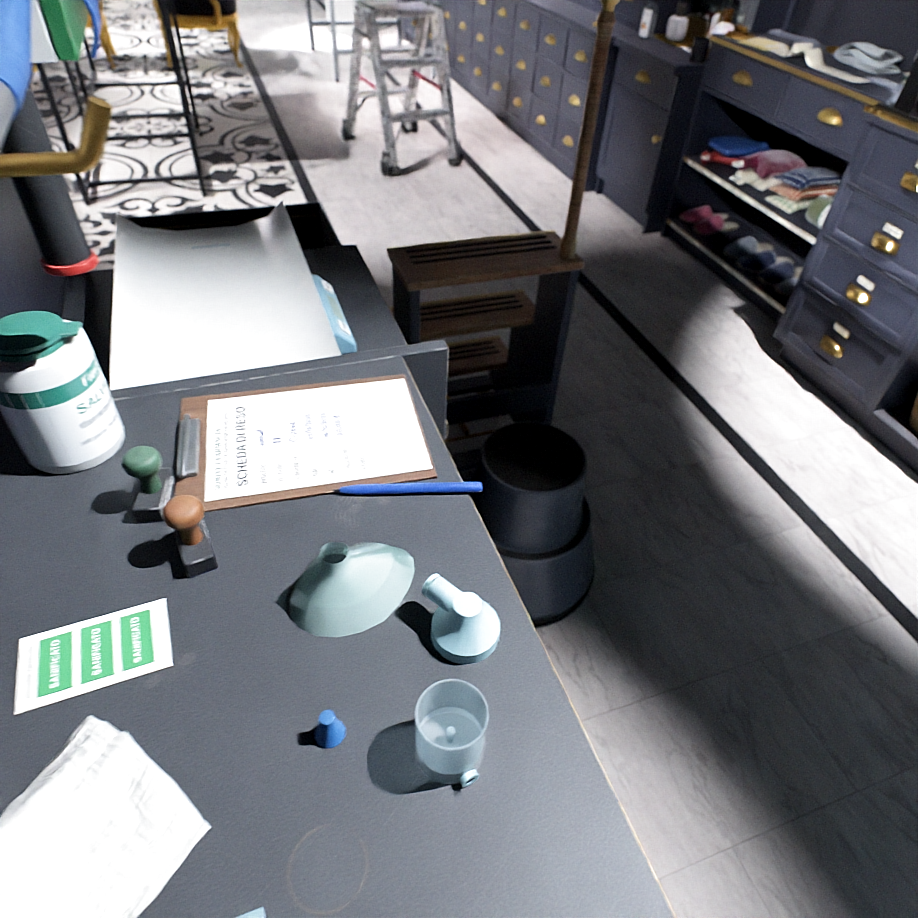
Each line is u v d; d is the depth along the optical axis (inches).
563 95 148.74
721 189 132.11
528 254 61.76
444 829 16.42
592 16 141.88
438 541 23.07
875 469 86.71
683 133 123.33
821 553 75.59
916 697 63.16
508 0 164.49
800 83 97.19
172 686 18.68
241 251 43.97
